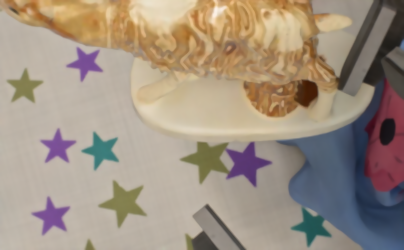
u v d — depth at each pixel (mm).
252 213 603
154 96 401
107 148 612
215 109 406
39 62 623
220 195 605
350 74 370
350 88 373
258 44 342
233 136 405
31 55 624
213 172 608
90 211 603
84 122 615
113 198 605
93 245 599
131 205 604
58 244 599
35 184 607
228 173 608
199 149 612
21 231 601
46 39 627
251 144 612
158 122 404
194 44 349
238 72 368
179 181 607
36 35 627
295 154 611
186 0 343
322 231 601
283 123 404
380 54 369
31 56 624
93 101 618
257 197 605
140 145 612
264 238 600
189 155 611
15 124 615
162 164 610
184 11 342
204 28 343
